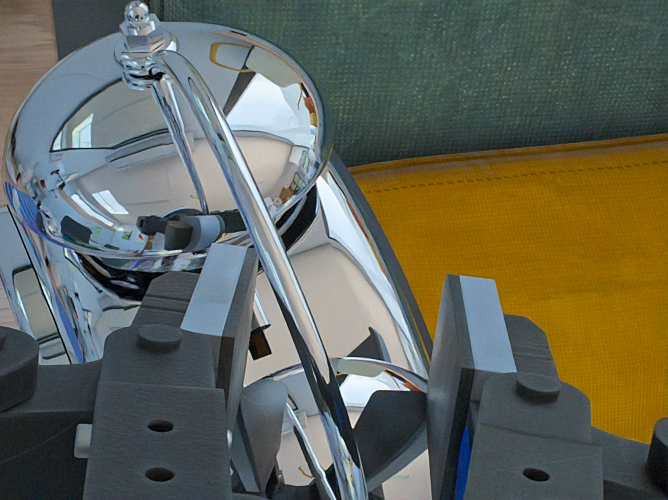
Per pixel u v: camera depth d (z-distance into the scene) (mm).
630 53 587
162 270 212
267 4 531
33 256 222
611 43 582
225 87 208
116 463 115
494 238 568
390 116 583
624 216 577
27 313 217
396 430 194
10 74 479
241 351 181
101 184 201
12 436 145
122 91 208
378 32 551
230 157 174
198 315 165
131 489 112
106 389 129
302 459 189
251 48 218
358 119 582
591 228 574
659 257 571
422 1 545
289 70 218
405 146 597
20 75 479
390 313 214
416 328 219
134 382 143
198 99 179
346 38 551
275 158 206
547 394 151
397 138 593
